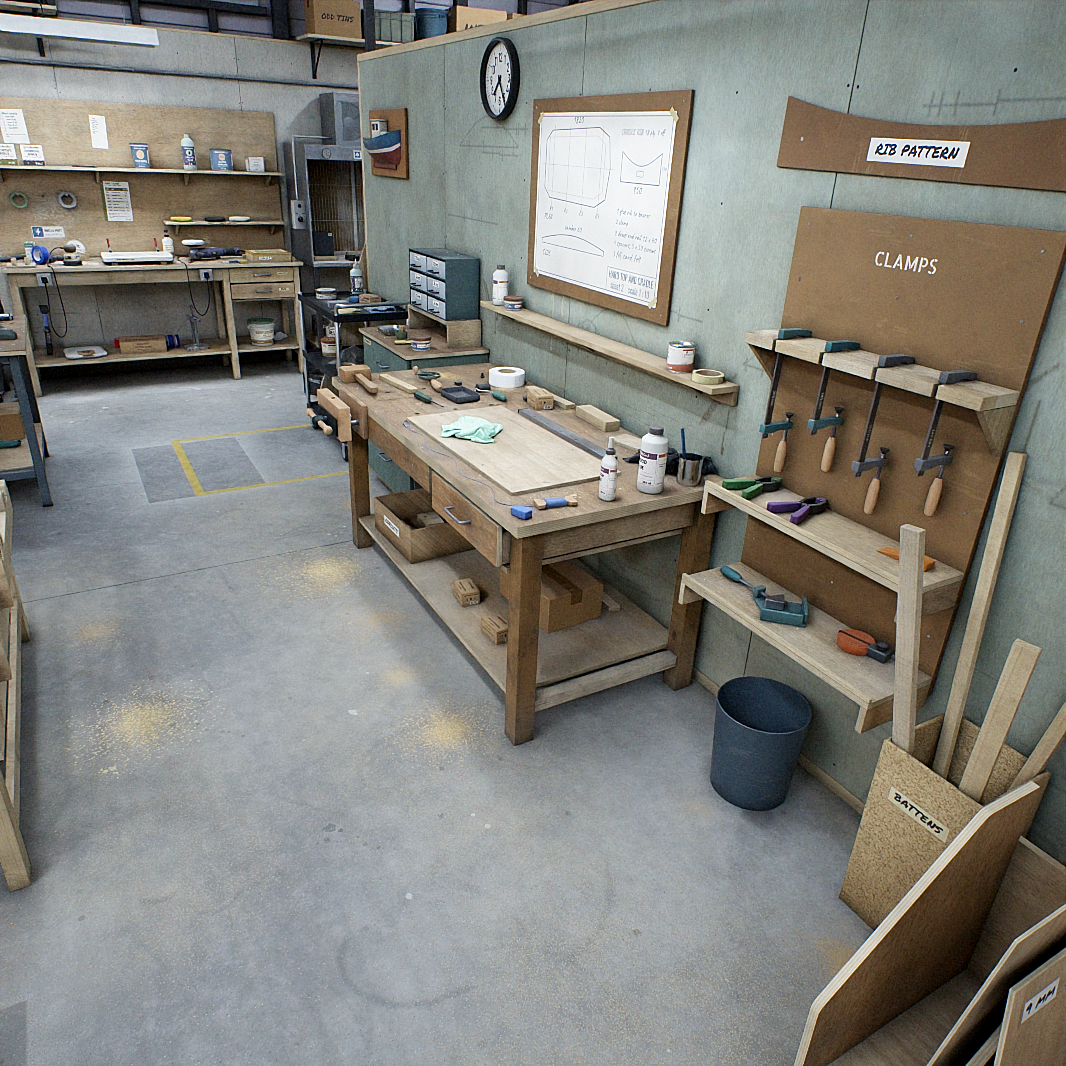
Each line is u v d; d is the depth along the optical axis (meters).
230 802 2.295
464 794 2.360
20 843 1.986
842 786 2.391
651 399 2.853
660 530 2.541
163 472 4.529
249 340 6.597
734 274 2.396
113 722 2.585
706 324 2.539
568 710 2.737
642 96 2.588
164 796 2.305
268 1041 1.690
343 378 3.408
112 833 2.176
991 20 1.646
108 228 5.971
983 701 1.936
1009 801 1.494
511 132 3.355
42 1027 1.697
